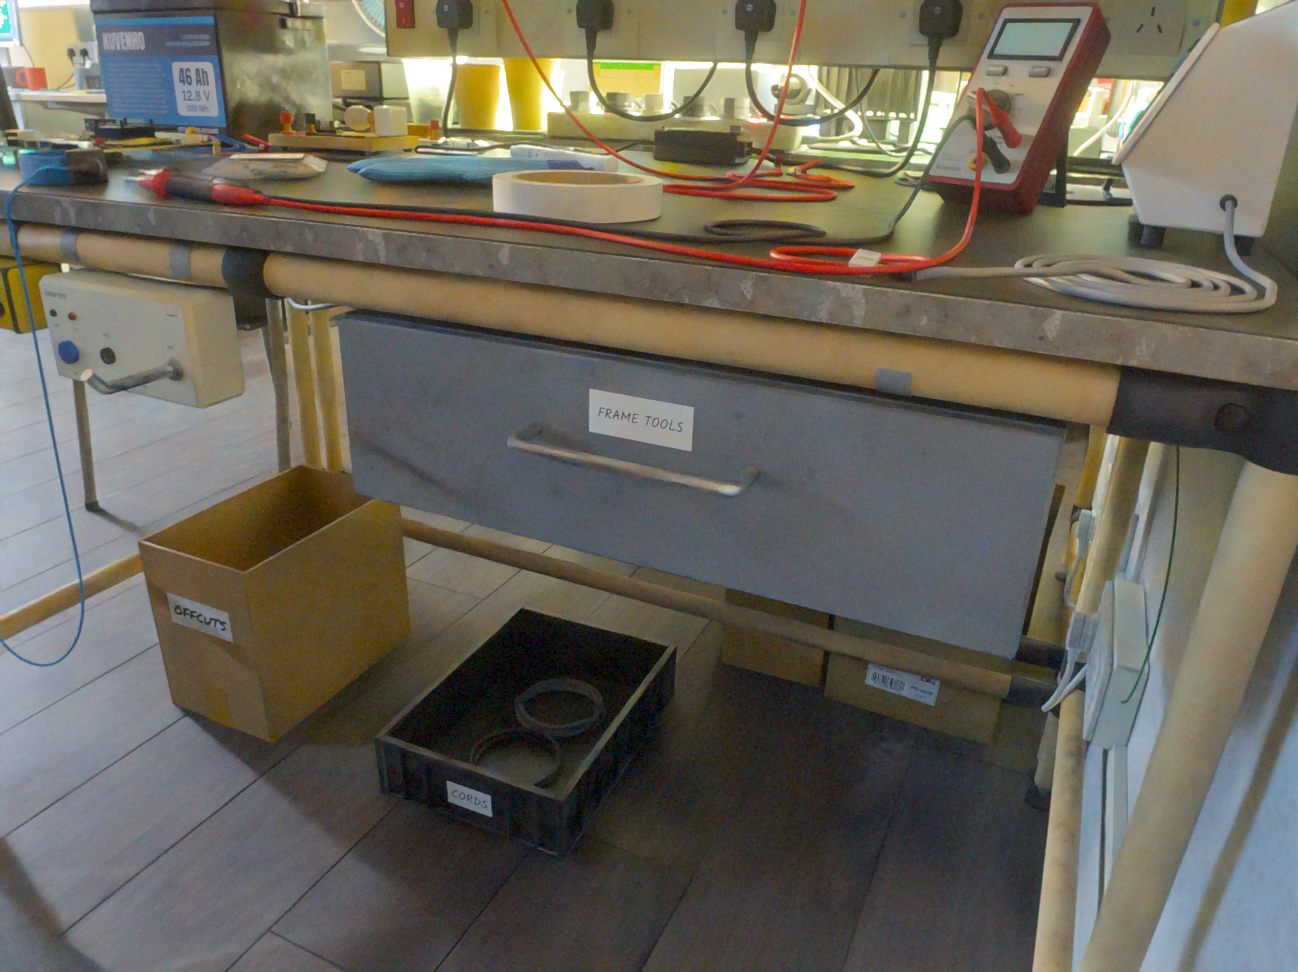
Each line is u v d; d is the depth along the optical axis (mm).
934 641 1247
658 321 454
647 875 1040
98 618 1479
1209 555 660
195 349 581
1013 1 781
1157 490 915
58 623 1460
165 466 2055
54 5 4092
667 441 486
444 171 687
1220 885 452
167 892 988
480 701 1308
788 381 460
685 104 1009
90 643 1413
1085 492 1632
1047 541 1413
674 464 490
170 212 559
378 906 986
